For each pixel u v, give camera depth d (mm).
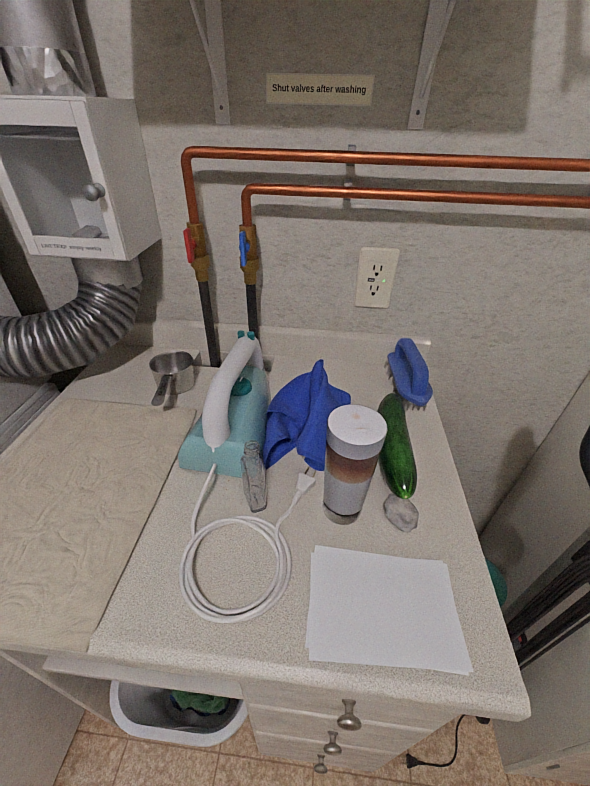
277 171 582
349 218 614
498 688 338
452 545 449
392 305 704
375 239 631
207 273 649
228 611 381
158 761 925
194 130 559
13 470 520
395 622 378
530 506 903
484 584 413
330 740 572
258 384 588
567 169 494
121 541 436
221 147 524
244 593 400
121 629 370
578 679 705
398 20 462
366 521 473
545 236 599
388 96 510
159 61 512
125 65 519
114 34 499
